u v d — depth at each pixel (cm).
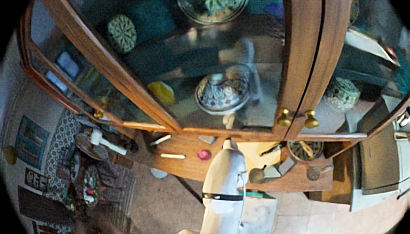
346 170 55.2
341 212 79.1
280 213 113.0
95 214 173.3
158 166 90.3
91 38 15.0
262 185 65.0
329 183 50.3
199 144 89.3
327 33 9.1
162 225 141.5
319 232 80.0
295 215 105.1
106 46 18.3
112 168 216.9
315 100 19.6
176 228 135.7
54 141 194.4
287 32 11.7
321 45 10.8
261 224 55.0
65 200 167.1
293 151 65.8
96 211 176.7
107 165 225.5
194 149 88.6
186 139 94.2
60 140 215.2
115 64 21.7
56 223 112.2
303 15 8.8
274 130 34.2
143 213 156.8
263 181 65.9
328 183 50.6
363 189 33.6
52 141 187.6
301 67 15.0
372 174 29.7
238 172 32.6
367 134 23.3
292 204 113.3
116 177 202.4
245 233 50.3
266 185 64.3
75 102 53.9
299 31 10.7
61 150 212.3
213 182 27.5
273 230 104.9
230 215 24.3
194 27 34.0
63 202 175.1
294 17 9.4
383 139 25.8
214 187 26.3
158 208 156.2
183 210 147.2
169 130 52.0
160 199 162.6
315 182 54.5
